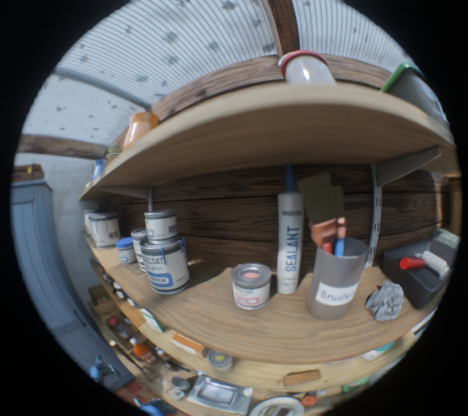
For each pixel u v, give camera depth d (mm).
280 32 108
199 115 93
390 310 61
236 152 186
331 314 128
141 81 278
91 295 536
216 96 328
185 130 103
